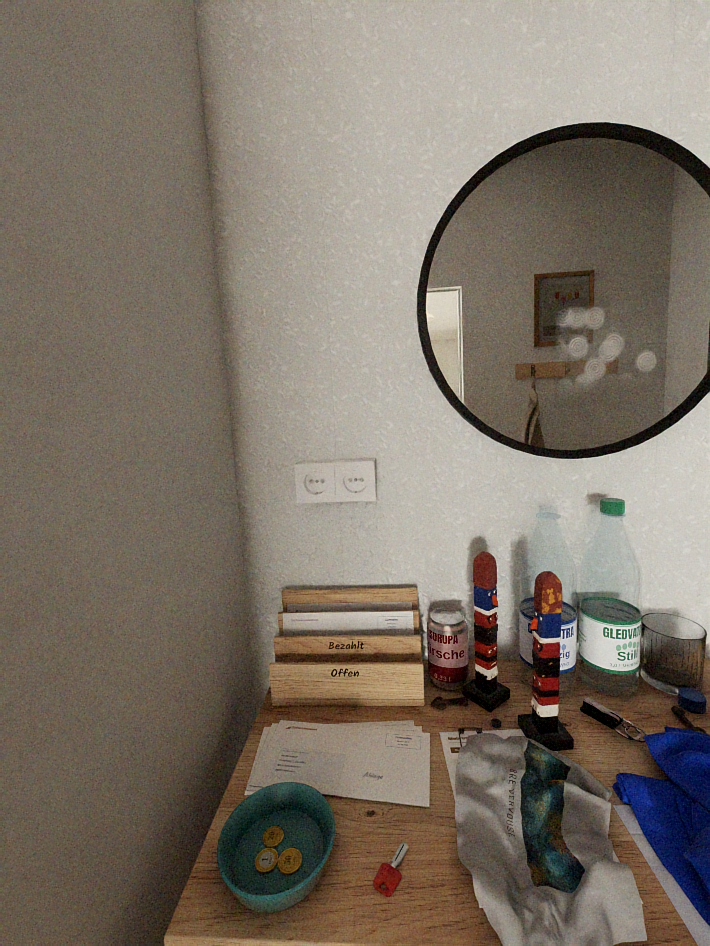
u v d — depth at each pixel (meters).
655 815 0.450
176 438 0.541
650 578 0.718
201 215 0.644
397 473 0.724
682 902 0.379
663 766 0.498
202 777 0.574
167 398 0.522
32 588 0.316
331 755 0.556
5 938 0.284
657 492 0.698
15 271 0.313
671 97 0.622
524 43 0.626
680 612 0.722
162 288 0.521
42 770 0.319
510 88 0.635
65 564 0.349
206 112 0.669
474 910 0.381
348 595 0.736
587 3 0.614
